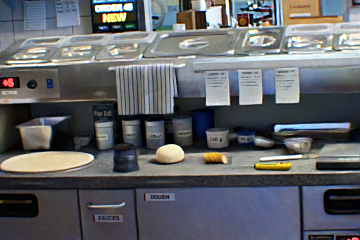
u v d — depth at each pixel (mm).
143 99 3049
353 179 2632
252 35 3208
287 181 2675
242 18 7717
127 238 2839
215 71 3023
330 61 2941
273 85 3008
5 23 5601
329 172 2646
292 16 5384
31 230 2904
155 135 3178
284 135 3171
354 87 2953
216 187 2750
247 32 3225
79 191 2845
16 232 2917
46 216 2884
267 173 2687
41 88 3178
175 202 2785
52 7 5519
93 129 3542
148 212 2809
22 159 3100
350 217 2679
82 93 3152
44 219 2888
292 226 2721
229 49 3065
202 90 3061
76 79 3148
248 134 3121
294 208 2710
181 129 3185
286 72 2977
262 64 2989
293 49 2996
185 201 2778
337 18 5093
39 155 3146
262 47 3072
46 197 2873
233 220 2756
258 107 3391
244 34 3203
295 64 2966
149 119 3222
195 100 3437
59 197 2863
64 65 3148
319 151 2958
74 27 5512
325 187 2679
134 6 5332
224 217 2761
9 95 3208
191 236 2793
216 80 3032
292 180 2671
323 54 2956
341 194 2669
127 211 2823
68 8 5490
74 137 3332
